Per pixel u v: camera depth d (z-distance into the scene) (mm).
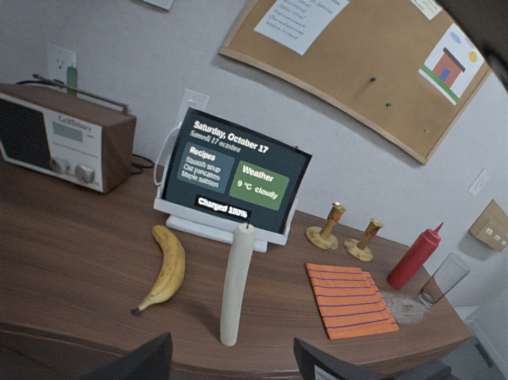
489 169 752
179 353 129
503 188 869
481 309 2108
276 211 345
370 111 448
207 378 157
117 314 91
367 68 376
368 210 652
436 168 651
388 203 666
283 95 357
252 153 285
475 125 596
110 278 102
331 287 377
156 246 189
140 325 109
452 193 754
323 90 376
